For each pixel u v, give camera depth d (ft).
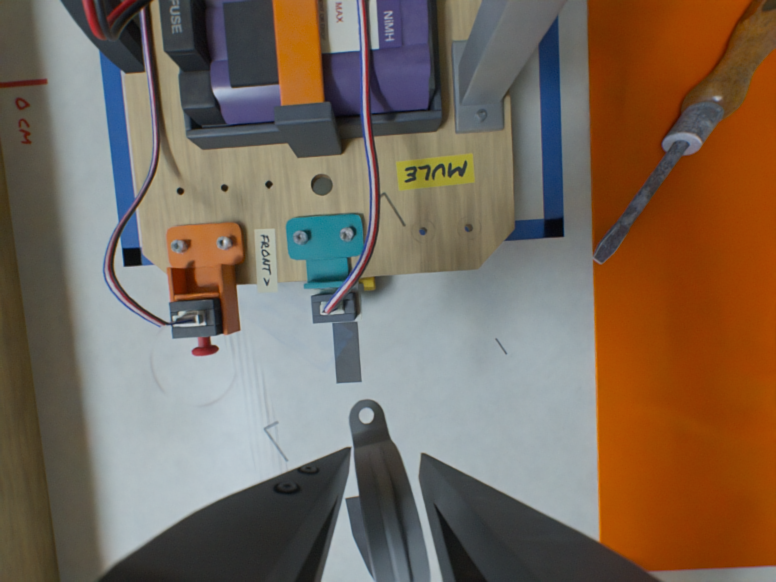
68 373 0.735
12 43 0.691
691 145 0.607
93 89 0.693
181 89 0.431
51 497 0.756
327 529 0.260
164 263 0.528
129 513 0.754
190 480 0.745
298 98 0.402
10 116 0.701
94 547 0.762
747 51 0.583
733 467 0.705
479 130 0.493
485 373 0.713
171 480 0.746
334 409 0.726
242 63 0.420
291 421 0.730
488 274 0.699
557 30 0.663
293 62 0.400
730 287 0.680
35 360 0.735
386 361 0.716
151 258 0.528
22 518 0.700
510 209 0.510
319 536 0.254
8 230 0.708
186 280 0.519
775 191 0.665
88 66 0.690
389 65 0.420
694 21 0.648
